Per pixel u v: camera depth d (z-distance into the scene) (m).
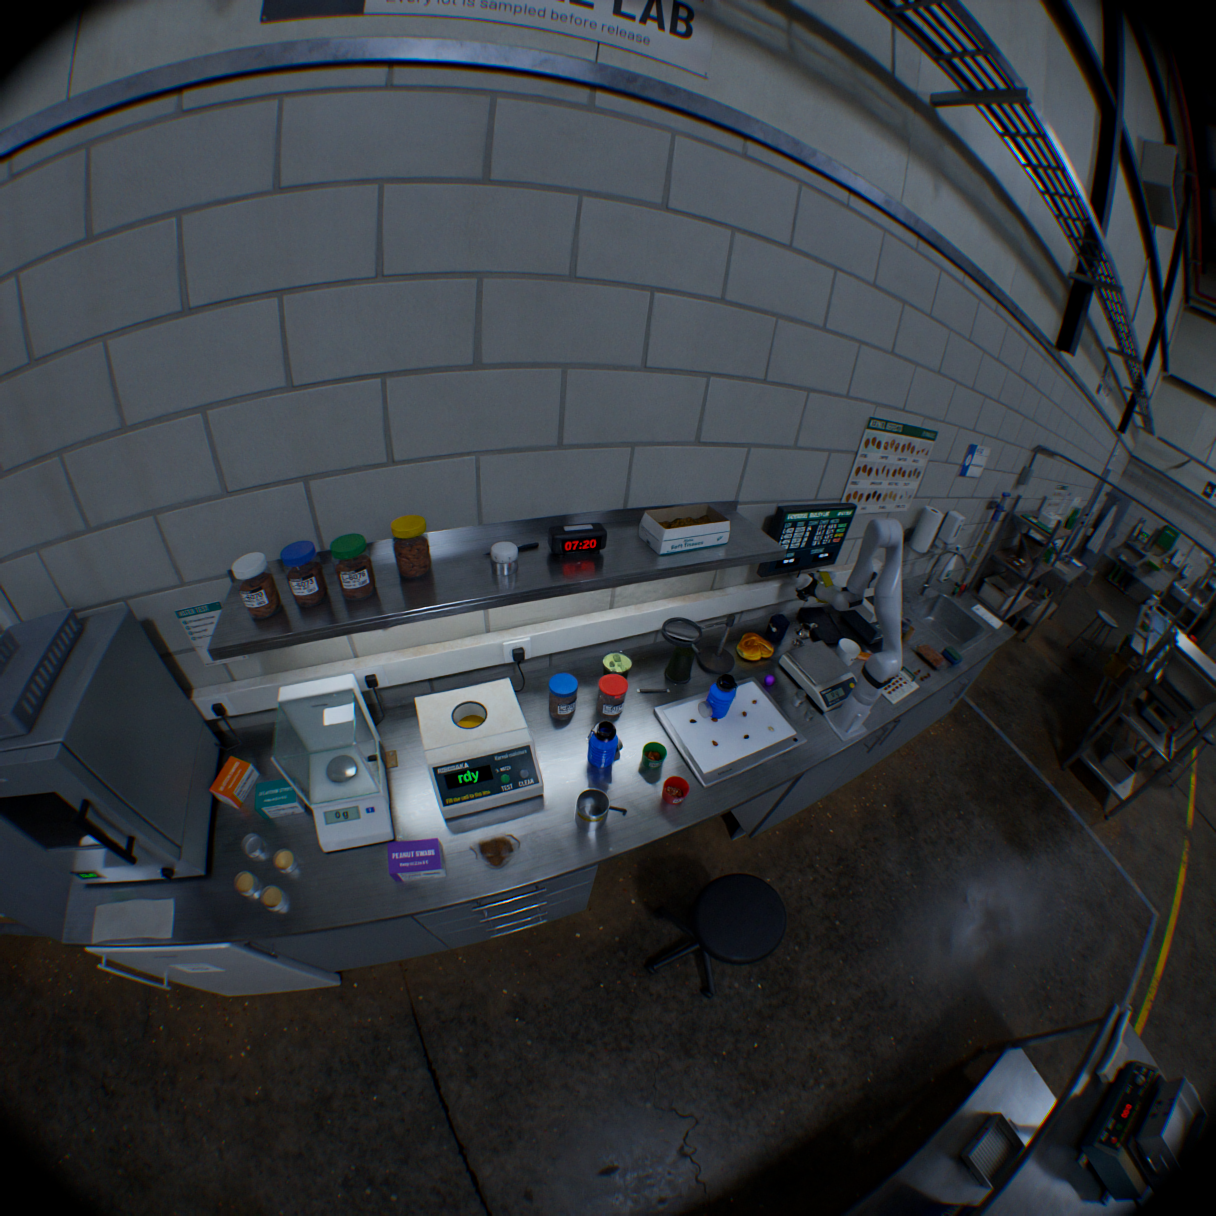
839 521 1.586
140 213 0.342
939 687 1.619
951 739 2.510
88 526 0.616
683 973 1.437
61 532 0.577
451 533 1.091
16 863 0.486
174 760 0.786
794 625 1.869
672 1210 0.636
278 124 0.372
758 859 1.876
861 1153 0.728
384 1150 0.714
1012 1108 0.608
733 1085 1.044
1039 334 1.514
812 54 0.514
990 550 2.833
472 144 0.549
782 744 1.330
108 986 0.770
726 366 1.097
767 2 0.397
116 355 0.477
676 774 1.245
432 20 0.329
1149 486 4.668
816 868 1.830
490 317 0.811
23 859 0.496
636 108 0.579
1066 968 1.140
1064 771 2.232
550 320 0.864
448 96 0.461
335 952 0.997
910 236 0.971
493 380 0.905
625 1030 1.236
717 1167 0.772
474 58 0.411
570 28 0.410
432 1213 0.550
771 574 1.604
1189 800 1.787
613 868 1.815
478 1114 0.906
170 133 0.273
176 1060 0.689
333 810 0.949
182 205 0.382
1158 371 3.390
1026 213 0.989
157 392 0.571
